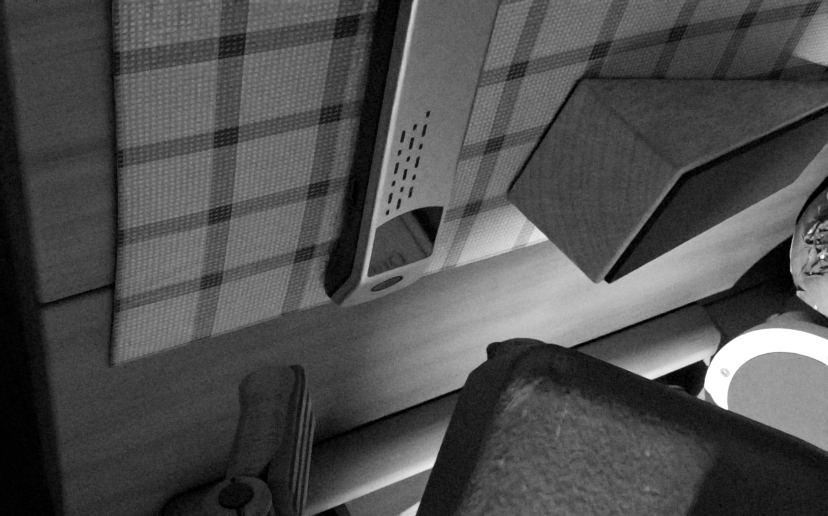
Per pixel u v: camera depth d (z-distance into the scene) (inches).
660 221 12.88
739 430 3.00
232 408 14.72
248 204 11.60
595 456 2.92
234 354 13.77
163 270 11.70
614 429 2.94
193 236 11.53
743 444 2.98
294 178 11.67
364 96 11.02
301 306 13.60
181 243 11.52
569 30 12.05
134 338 12.38
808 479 2.98
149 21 9.21
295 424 8.71
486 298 15.88
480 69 10.74
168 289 11.98
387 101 10.57
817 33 14.67
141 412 13.72
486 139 12.83
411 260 12.72
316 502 16.03
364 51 10.72
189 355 13.31
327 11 10.09
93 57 9.33
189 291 12.19
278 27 9.94
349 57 10.68
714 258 18.75
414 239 12.42
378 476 16.46
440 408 17.39
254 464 8.23
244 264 12.33
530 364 2.97
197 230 11.49
